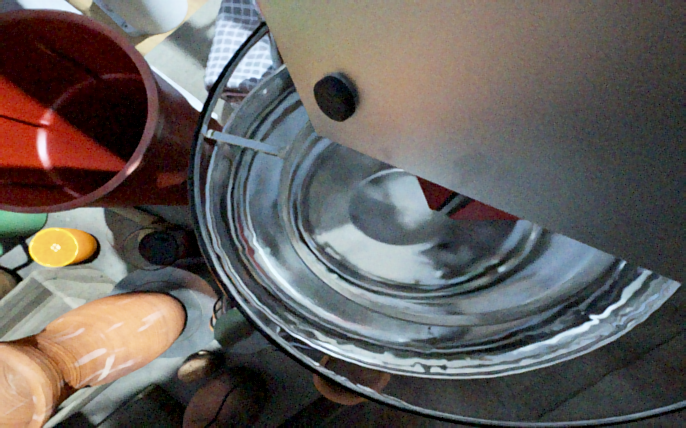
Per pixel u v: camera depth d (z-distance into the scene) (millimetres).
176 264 222
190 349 211
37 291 253
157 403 260
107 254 279
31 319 277
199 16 267
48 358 118
